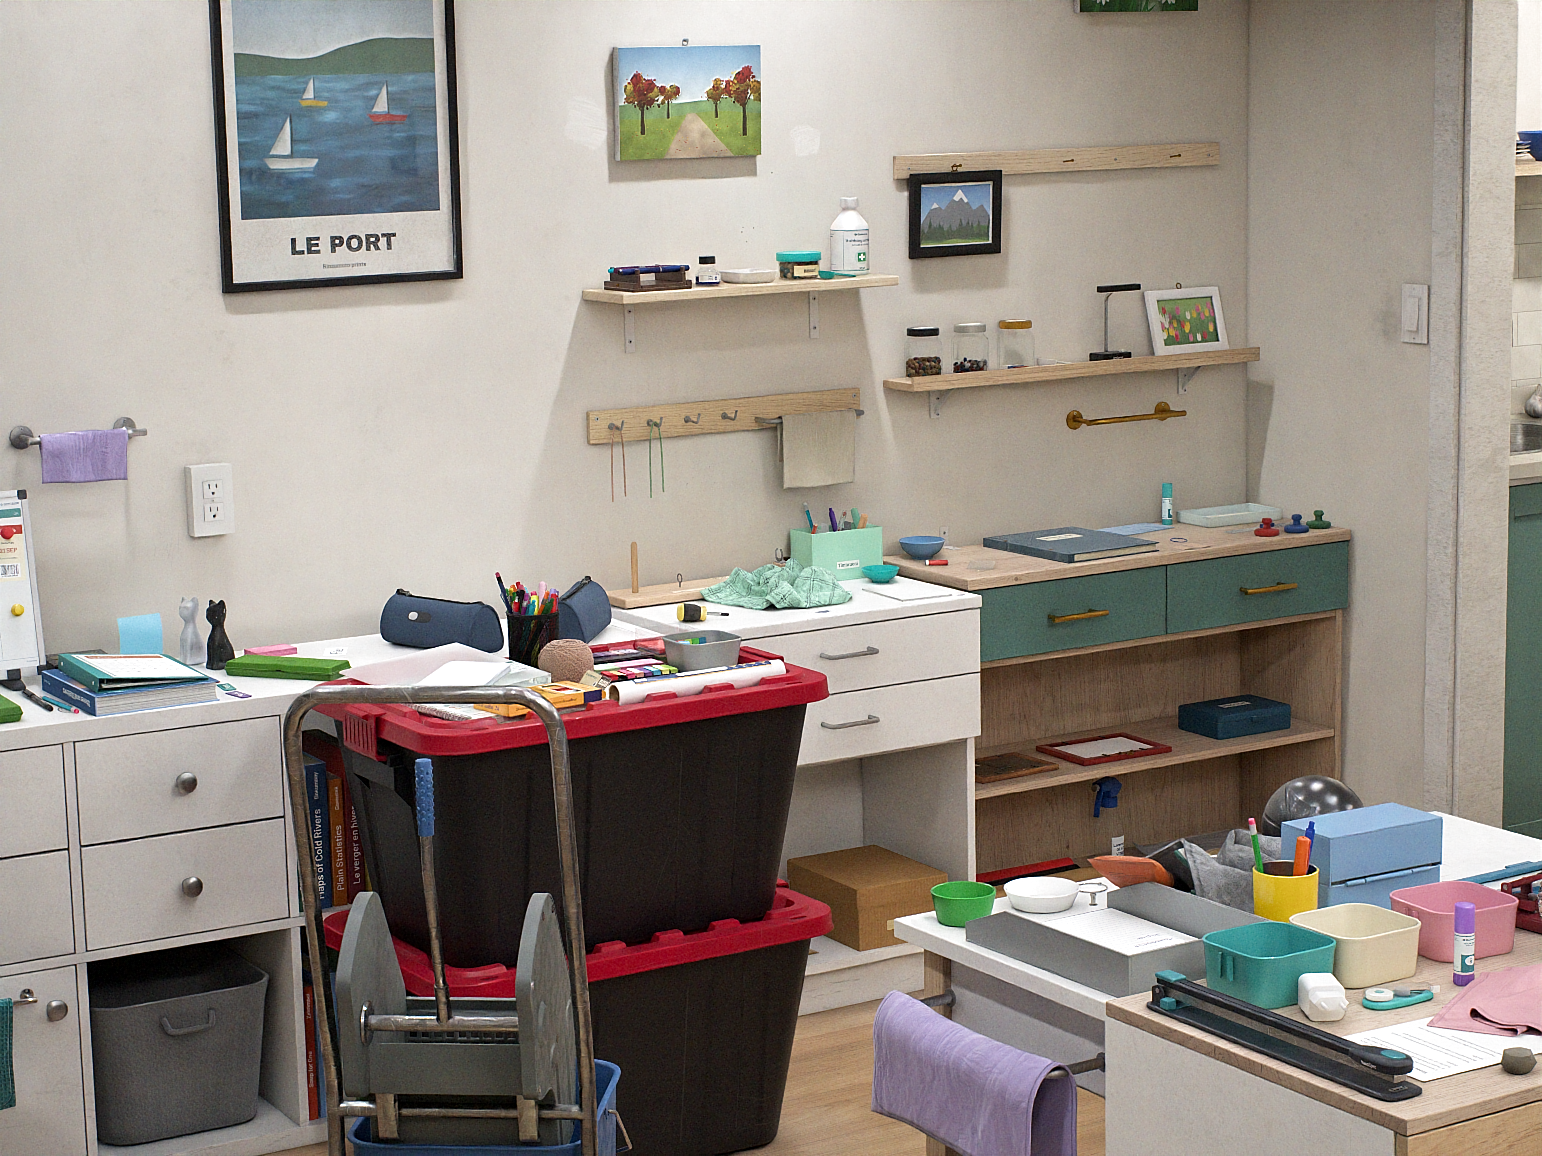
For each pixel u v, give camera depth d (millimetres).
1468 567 5947
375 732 4579
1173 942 3406
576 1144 3779
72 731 4682
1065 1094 3271
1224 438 6402
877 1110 3494
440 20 5316
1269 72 6253
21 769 4652
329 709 4732
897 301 5917
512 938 4622
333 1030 3750
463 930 4586
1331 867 3396
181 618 5220
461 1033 4568
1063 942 3301
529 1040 3631
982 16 5935
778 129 5723
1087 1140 4928
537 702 3531
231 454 5228
